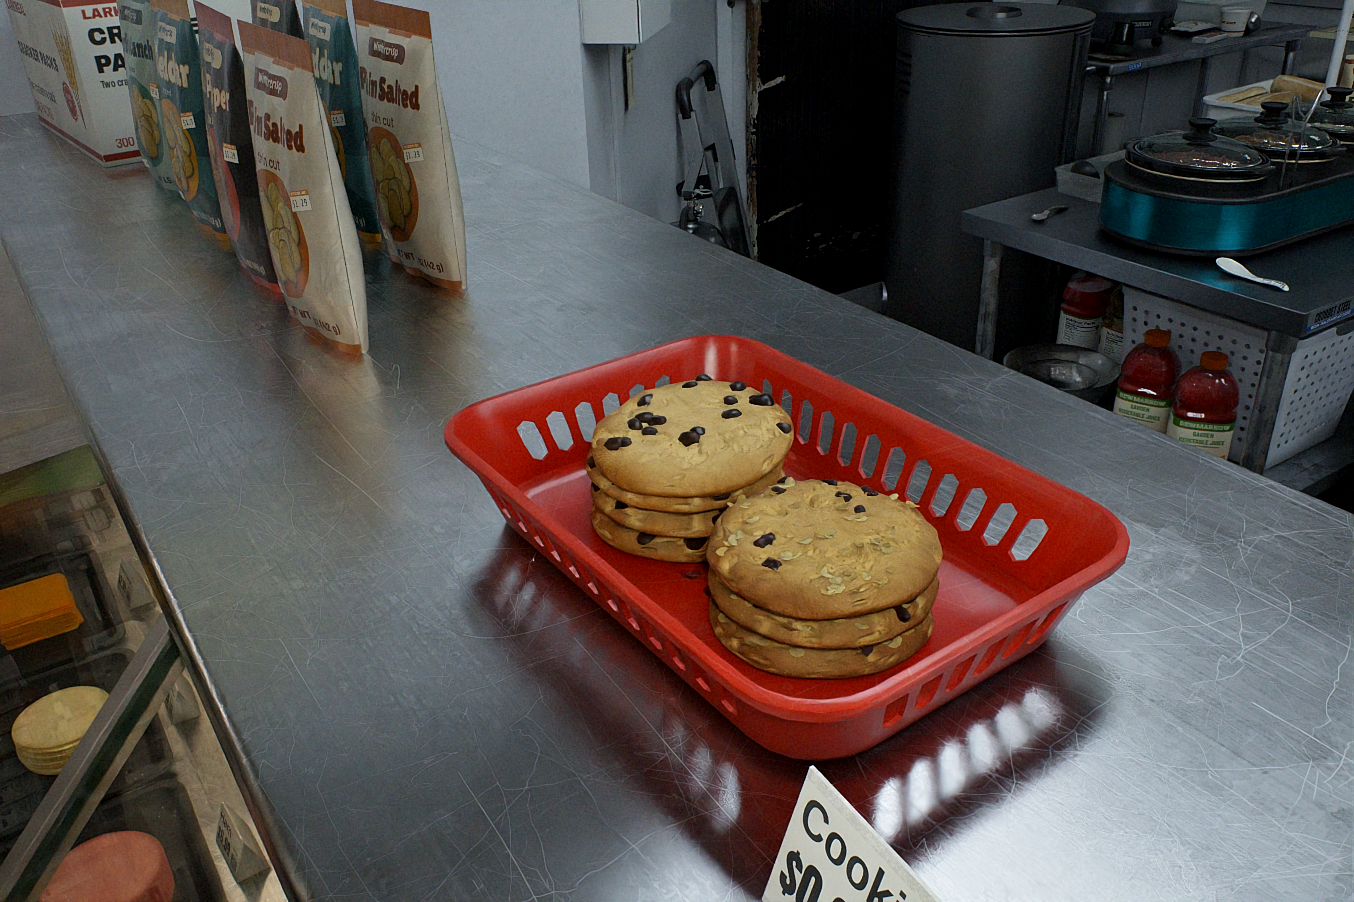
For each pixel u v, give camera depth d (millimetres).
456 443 500
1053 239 2239
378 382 676
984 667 405
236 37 1209
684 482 471
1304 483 2212
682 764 388
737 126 3477
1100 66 3672
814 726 357
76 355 728
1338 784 370
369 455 594
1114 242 2205
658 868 349
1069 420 605
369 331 749
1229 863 344
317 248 685
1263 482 541
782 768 385
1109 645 437
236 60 745
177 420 639
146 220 998
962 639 367
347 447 603
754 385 589
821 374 553
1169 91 4610
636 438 498
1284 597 461
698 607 463
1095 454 571
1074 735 394
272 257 747
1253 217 2037
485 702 419
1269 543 495
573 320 755
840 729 361
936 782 377
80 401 669
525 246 899
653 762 389
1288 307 1881
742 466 475
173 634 501
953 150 3143
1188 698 409
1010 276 3283
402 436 613
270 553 514
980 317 2513
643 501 477
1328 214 2158
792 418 567
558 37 1972
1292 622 446
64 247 935
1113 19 3811
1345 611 451
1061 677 421
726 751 393
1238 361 2203
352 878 349
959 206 3204
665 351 590
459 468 579
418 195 789
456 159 1161
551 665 437
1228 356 2218
